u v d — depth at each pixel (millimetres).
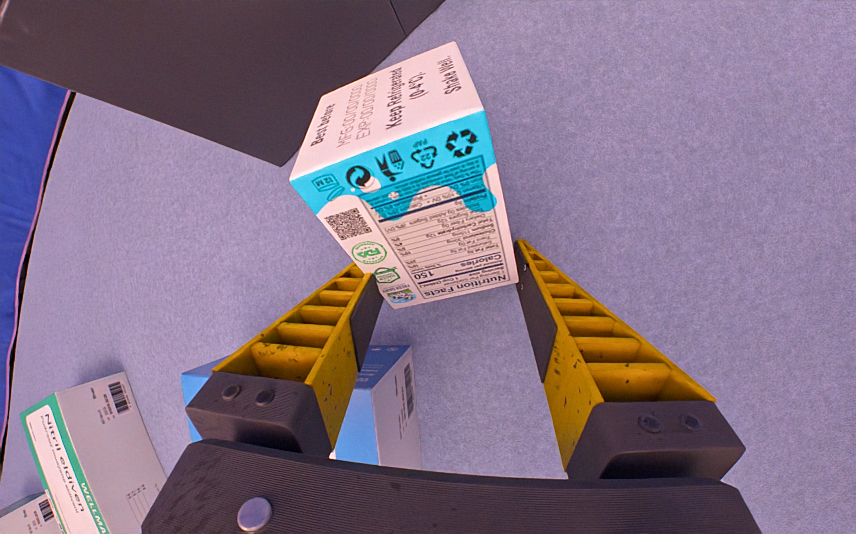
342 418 96
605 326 93
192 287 247
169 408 262
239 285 233
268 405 68
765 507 141
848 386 130
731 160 147
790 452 138
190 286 248
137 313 270
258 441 69
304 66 160
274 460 54
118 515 215
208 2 103
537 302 113
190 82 125
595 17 163
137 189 266
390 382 154
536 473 178
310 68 164
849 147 128
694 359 154
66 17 75
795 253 138
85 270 296
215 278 240
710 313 152
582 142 168
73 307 307
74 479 213
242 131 168
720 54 145
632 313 163
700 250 153
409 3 169
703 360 153
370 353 185
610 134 164
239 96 149
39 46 75
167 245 255
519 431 181
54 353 327
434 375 194
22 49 72
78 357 308
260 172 226
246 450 56
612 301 166
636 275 162
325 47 159
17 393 377
